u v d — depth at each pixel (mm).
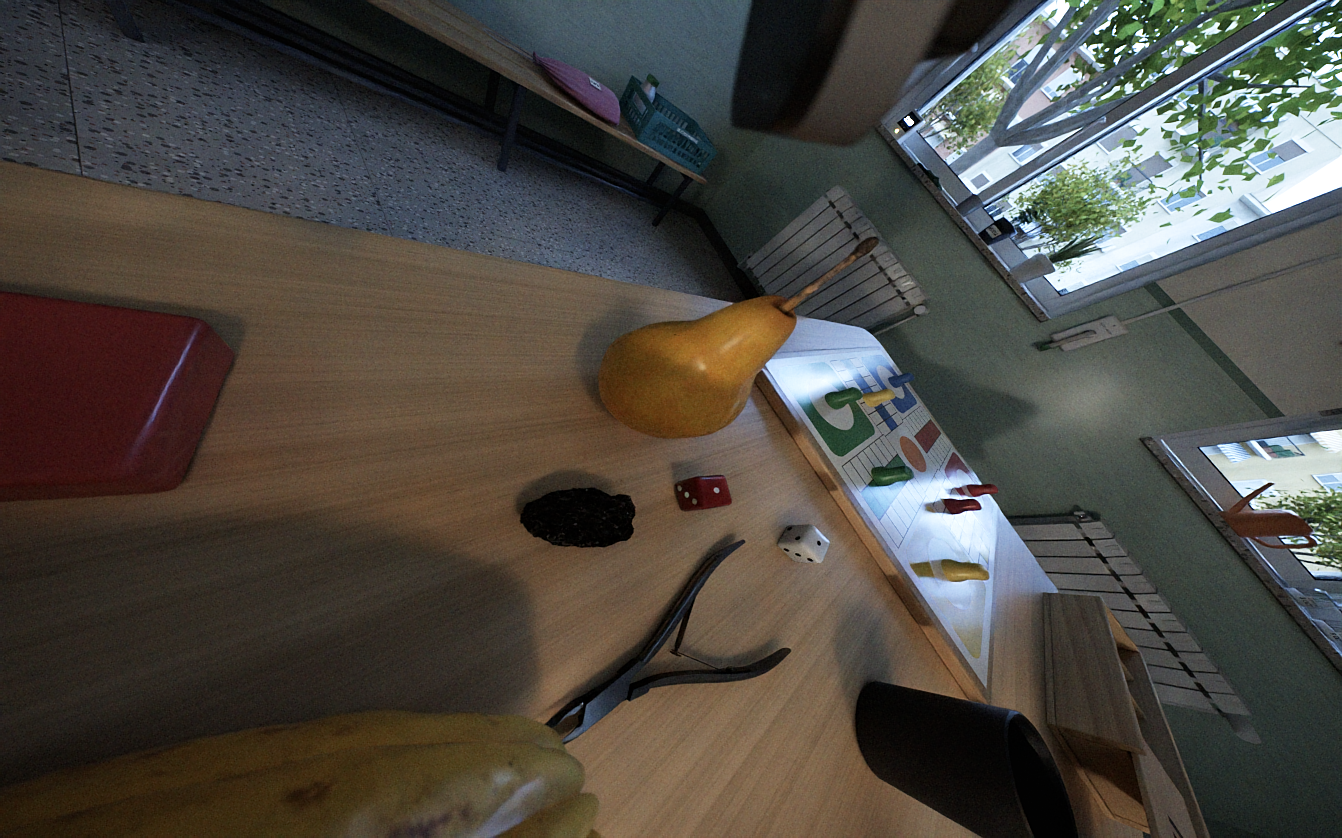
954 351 1363
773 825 118
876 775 149
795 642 162
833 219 1494
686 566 147
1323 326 841
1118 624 385
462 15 940
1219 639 1060
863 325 1463
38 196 88
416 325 129
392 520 98
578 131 1407
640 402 124
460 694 89
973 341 1315
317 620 81
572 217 1349
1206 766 1137
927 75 1307
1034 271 1151
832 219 1456
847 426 293
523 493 122
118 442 65
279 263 112
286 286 110
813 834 124
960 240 1277
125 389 68
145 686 65
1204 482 1074
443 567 99
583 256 1270
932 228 1326
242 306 101
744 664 141
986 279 1250
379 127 995
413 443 110
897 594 234
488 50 931
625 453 157
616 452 154
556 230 1250
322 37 899
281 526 85
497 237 1061
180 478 77
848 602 199
